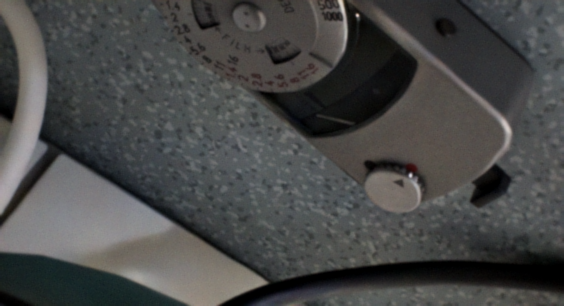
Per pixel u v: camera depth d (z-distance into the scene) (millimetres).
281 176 271
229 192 282
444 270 258
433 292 279
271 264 295
